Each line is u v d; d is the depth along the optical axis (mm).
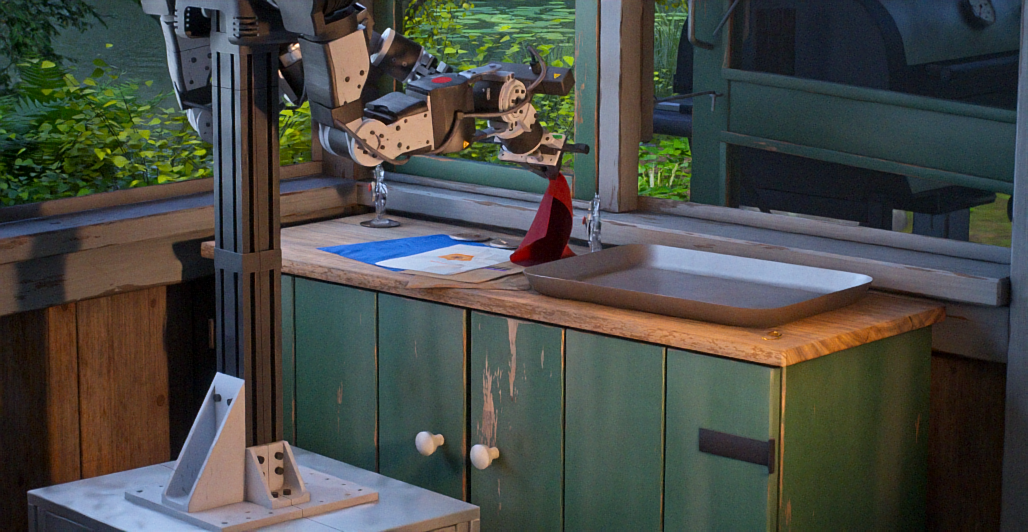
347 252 3642
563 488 3334
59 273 3632
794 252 3457
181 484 3301
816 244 3488
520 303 3323
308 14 3076
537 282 3347
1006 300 3269
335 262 3579
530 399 3347
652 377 3204
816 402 3153
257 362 3286
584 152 3361
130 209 3735
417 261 3567
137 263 3739
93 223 3619
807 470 3157
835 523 3220
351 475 3463
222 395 3303
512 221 3790
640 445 3232
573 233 3714
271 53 3230
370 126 3160
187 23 3265
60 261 3631
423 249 3674
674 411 3188
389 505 3322
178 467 3294
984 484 3412
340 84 3127
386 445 3538
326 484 3382
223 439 3268
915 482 3351
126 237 3660
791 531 3148
